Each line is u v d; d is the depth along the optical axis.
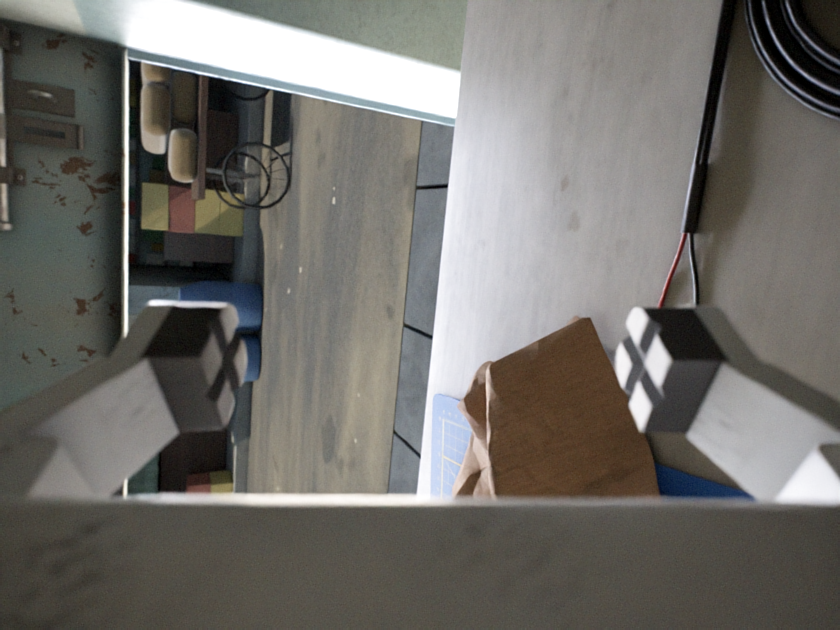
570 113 0.309
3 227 0.695
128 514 0.052
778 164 0.206
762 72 0.211
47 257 0.742
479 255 0.393
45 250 0.739
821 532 0.051
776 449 0.080
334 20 0.608
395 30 0.641
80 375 0.079
